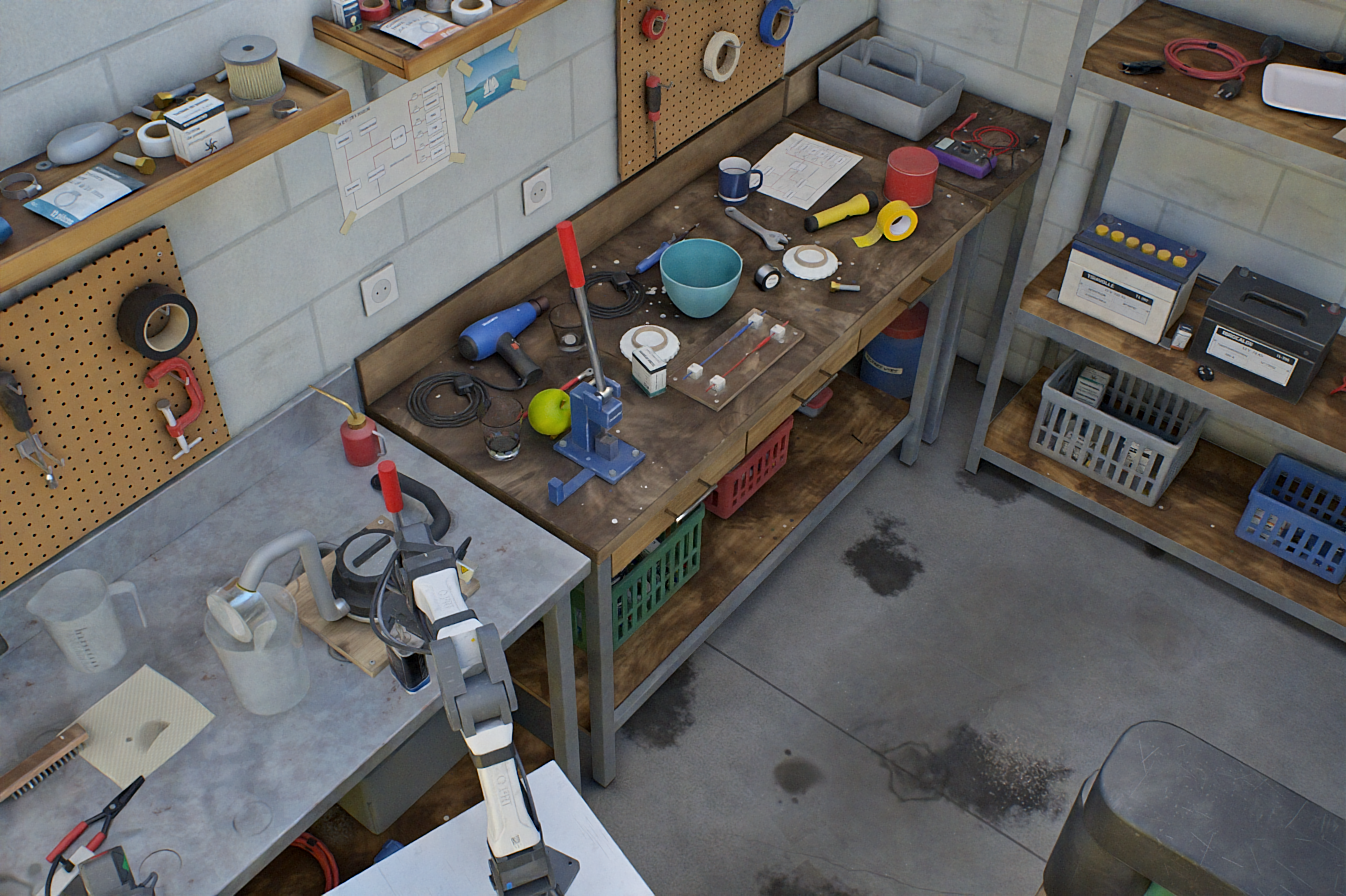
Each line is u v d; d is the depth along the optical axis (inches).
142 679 86.17
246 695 85.48
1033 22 134.63
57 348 79.33
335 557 93.14
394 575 76.31
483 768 68.70
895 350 155.08
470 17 84.54
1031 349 158.34
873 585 139.25
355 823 109.54
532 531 96.18
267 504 97.67
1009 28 136.72
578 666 121.41
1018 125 138.62
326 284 96.43
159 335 84.26
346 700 85.33
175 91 77.50
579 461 100.90
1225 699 129.52
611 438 100.12
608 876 76.50
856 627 135.18
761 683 129.97
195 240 85.00
